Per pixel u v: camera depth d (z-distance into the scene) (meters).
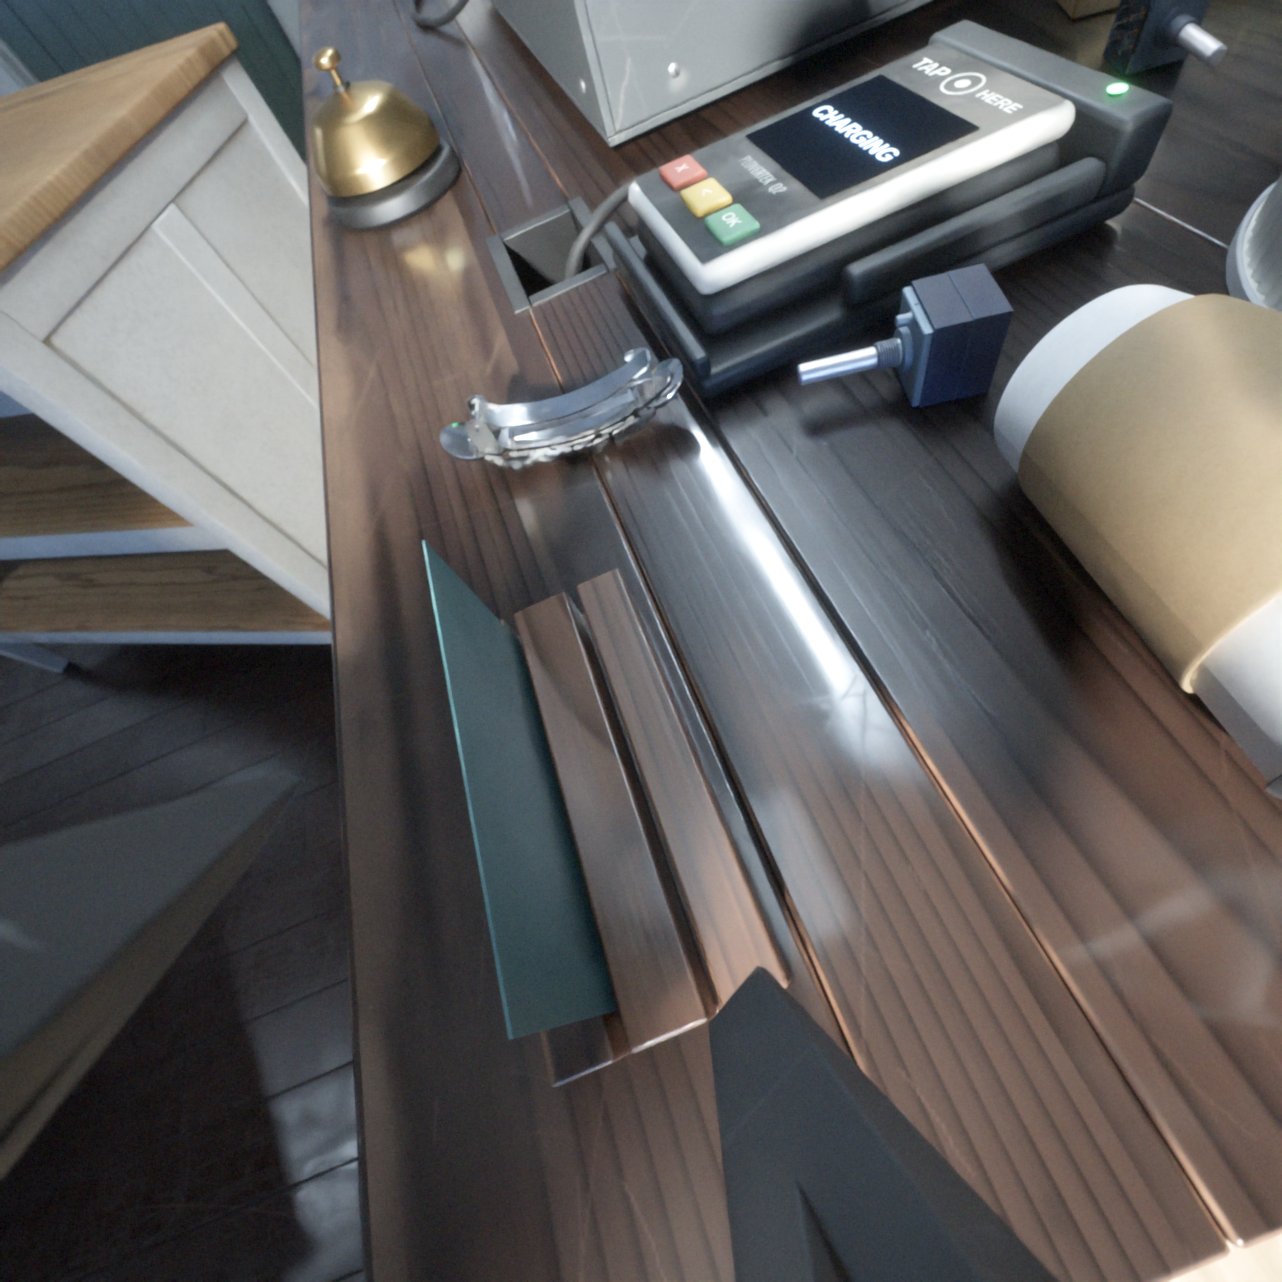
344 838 0.156
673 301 0.218
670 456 0.197
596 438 0.210
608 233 0.238
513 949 0.081
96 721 1.488
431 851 0.149
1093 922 0.112
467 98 0.404
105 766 1.409
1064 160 0.197
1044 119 0.180
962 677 0.140
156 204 0.747
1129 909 0.112
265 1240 0.886
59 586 1.365
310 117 0.463
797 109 0.215
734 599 0.165
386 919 0.143
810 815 0.133
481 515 0.204
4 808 1.417
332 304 0.304
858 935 0.120
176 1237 0.914
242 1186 0.926
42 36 2.074
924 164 0.181
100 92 0.779
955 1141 0.102
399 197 0.323
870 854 0.127
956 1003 0.111
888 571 0.158
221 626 1.178
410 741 0.166
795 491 0.178
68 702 1.544
